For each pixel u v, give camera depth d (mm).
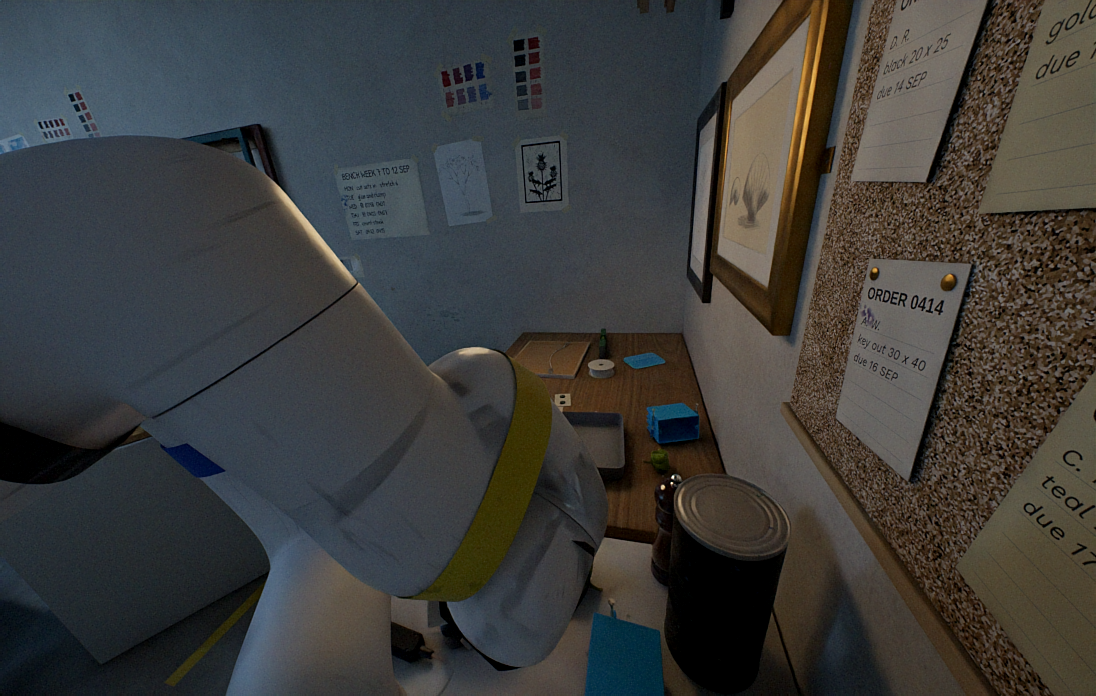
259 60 1461
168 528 1319
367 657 195
